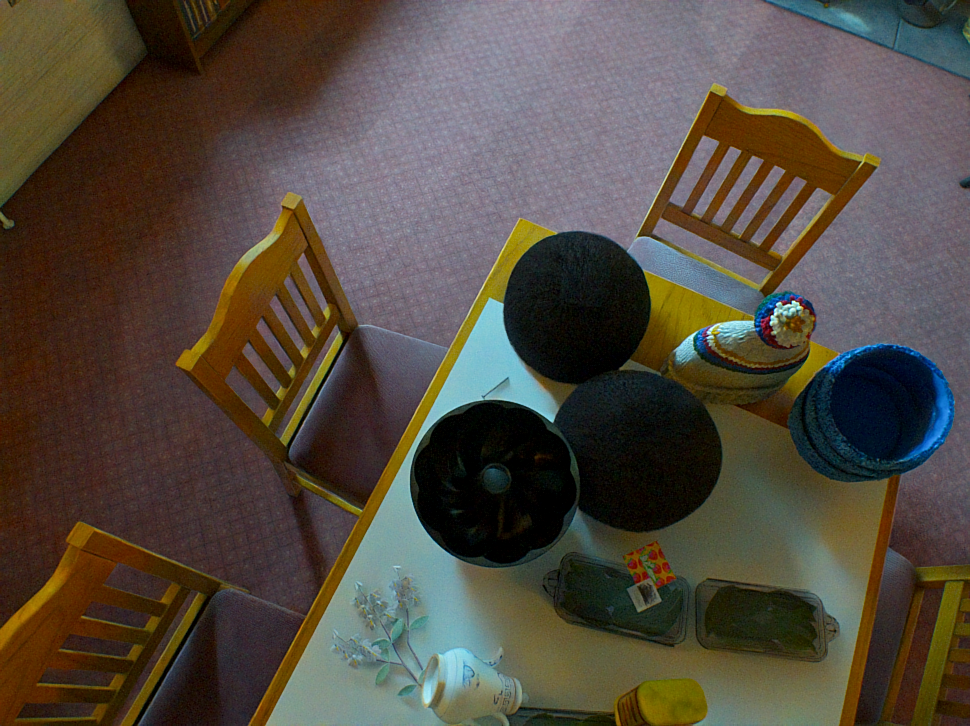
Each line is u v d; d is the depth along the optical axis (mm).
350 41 2464
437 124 2331
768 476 1116
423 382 1437
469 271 2098
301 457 1365
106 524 1710
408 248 2116
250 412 1209
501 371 1157
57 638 912
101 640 1600
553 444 1029
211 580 1248
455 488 1045
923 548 1846
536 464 1079
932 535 1864
